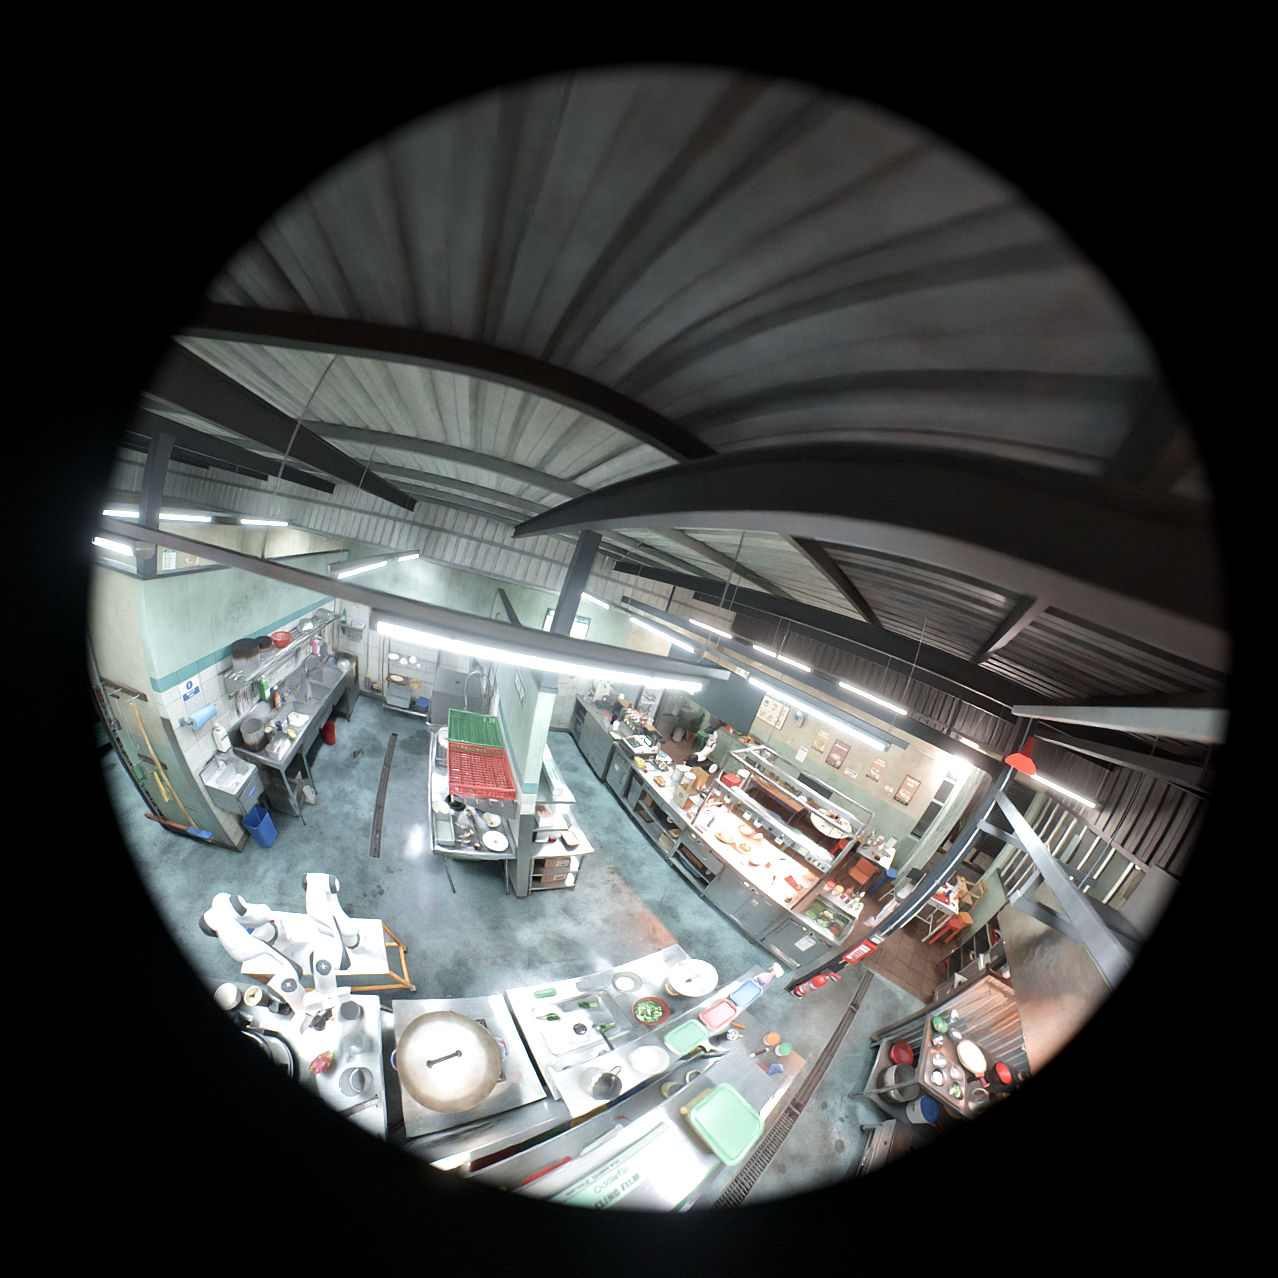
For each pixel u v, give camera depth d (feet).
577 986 2.289
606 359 1.377
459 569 12.954
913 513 1.000
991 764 3.114
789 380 1.137
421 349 0.764
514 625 2.520
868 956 3.840
